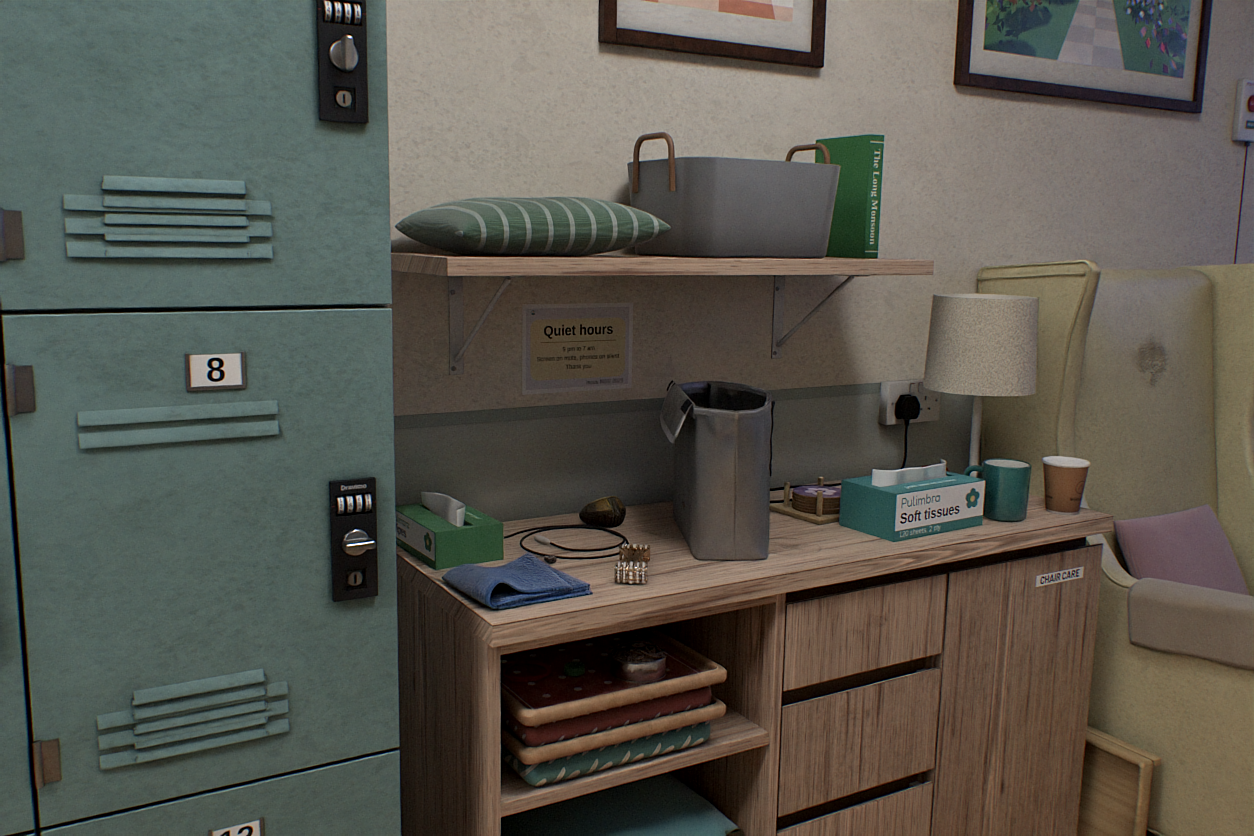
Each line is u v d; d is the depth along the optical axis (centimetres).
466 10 168.1
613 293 188.6
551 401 185.6
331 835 128.0
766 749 165.1
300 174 115.2
